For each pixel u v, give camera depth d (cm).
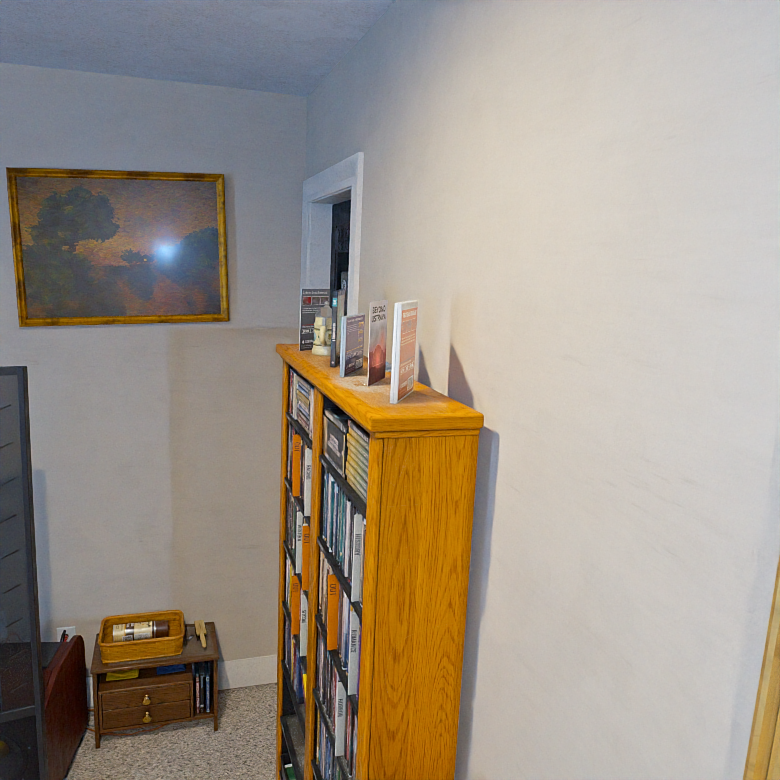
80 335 257.0
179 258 261.5
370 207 187.2
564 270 97.1
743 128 66.6
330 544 149.0
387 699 120.4
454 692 124.5
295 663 193.2
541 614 103.7
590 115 90.7
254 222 269.3
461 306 130.8
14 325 249.5
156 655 260.9
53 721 224.8
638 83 81.3
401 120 162.4
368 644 117.4
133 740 262.5
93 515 269.7
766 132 64.0
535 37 103.7
